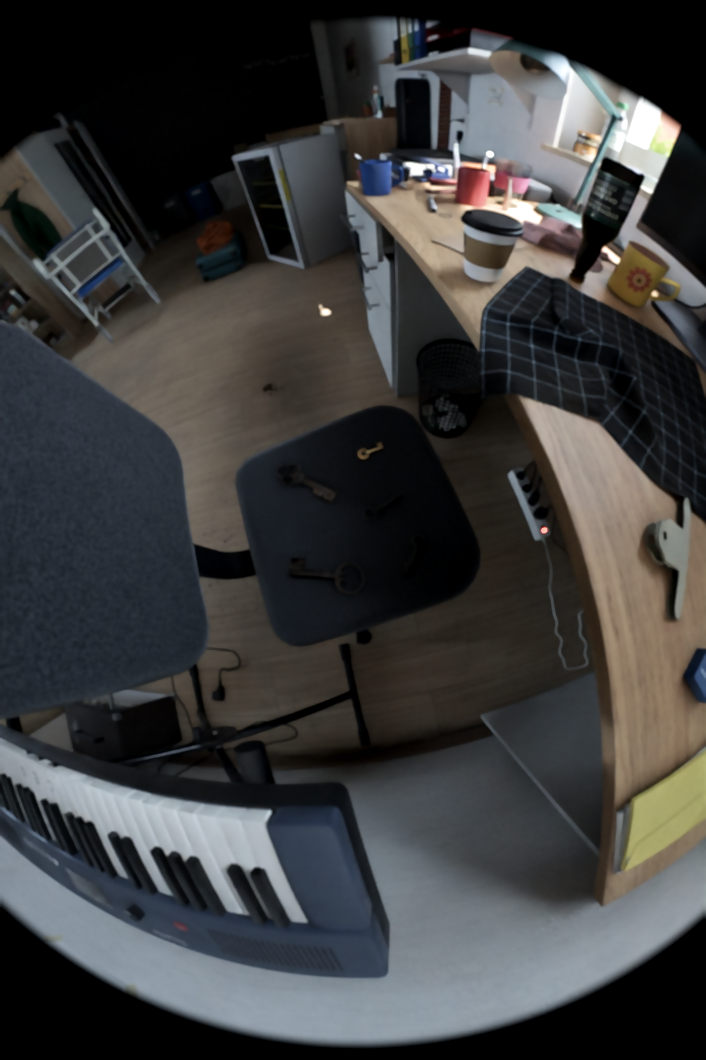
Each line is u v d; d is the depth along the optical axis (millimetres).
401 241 397
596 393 253
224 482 1123
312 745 845
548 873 210
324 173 936
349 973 83
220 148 1529
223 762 469
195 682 909
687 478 223
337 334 1277
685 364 263
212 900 122
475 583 931
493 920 161
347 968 87
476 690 843
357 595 501
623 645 197
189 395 1286
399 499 536
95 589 206
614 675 191
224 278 1612
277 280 1498
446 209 419
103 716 618
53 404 193
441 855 330
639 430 235
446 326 800
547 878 201
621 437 245
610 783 167
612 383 259
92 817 155
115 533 252
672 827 109
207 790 198
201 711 854
